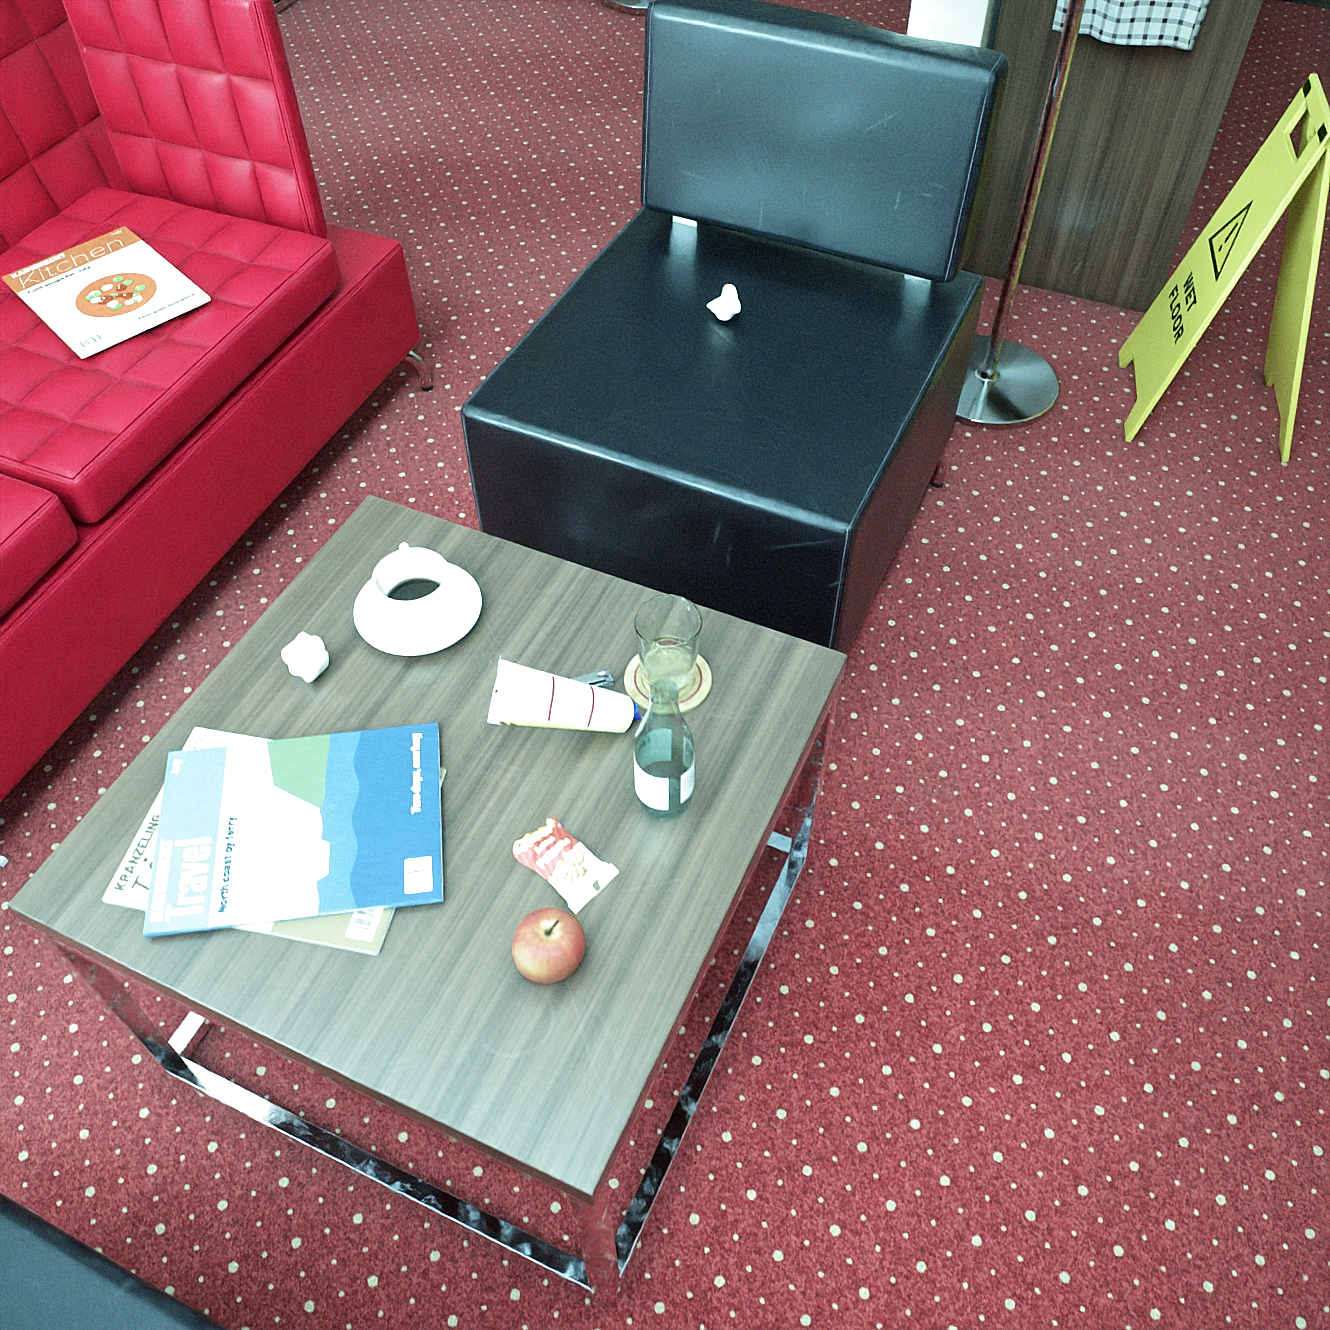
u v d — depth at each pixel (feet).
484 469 5.616
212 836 3.881
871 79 5.310
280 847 3.856
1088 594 6.581
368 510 4.912
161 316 5.799
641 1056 3.468
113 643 5.647
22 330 5.821
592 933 3.715
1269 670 6.240
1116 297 8.253
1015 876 5.476
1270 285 8.480
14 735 5.226
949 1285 4.390
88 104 6.732
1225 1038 4.984
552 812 3.994
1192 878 5.465
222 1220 4.533
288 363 6.258
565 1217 4.547
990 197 8.097
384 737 4.132
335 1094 4.844
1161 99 7.216
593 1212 3.386
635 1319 4.322
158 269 6.059
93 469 5.209
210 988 3.598
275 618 4.539
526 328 8.133
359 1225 4.525
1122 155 7.549
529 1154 3.292
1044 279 8.370
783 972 5.182
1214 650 6.327
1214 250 6.874
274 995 3.585
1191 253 7.202
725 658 4.413
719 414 5.358
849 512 4.955
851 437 5.258
